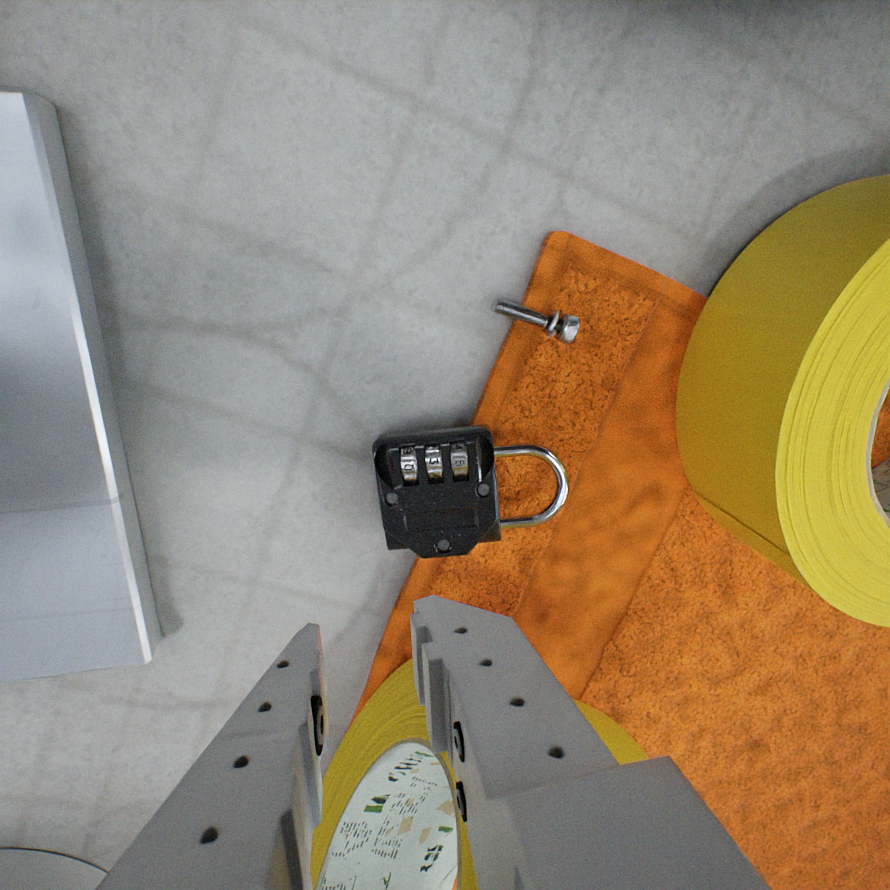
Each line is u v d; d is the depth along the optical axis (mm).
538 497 199
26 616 170
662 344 190
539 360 185
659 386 195
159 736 207
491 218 174
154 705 203
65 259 145
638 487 205
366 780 187
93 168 153
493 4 157
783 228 176
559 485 182
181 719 207
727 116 177
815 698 252
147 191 156
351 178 164
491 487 177
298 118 157
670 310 187
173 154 155
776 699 249
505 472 194
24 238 142
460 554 183
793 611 235
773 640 238
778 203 188
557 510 183
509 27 159
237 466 183
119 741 205
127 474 174
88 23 144
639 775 55
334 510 193
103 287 161
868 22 176
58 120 148
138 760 209
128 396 171
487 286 180
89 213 155
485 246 176
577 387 190
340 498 192
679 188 181
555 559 208
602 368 189
